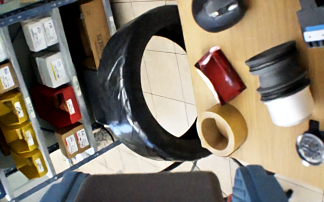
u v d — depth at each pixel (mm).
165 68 2203
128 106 1405
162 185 79
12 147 2210
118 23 2387
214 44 720
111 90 1464
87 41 2530
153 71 2311
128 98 1401
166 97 2319
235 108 743
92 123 2785
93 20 2182
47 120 2370
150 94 2442
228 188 2188
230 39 681
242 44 663
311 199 1679
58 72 2142
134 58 1421
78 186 143
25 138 2175
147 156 1599
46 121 2560
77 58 2514
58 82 2154
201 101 824
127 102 1403
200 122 782
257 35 626
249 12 618
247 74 683
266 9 586
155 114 2495
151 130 1432
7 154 2310
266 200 117
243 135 737
